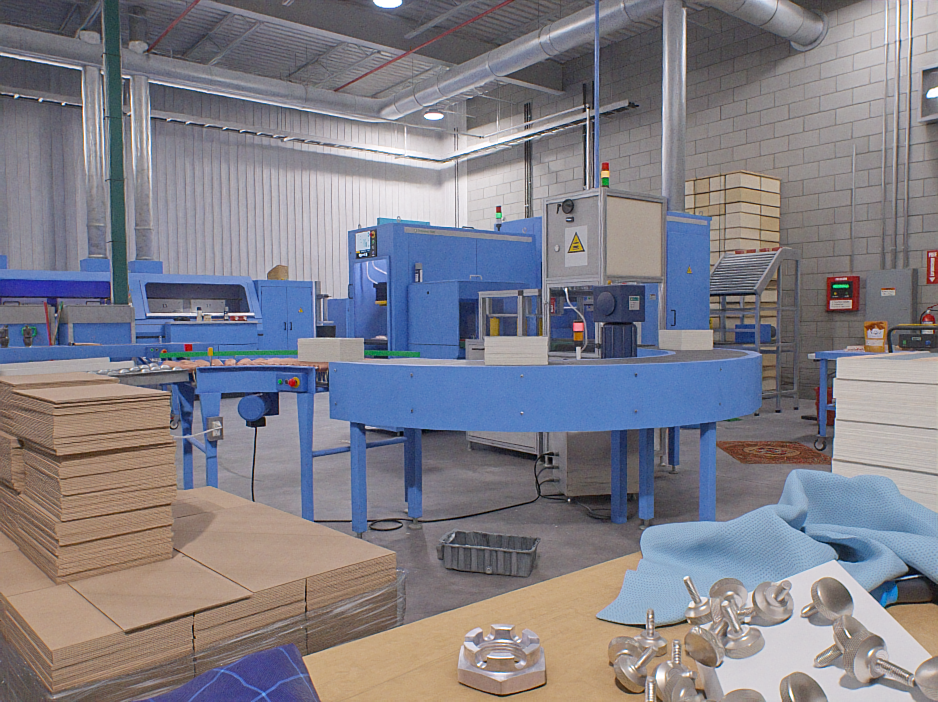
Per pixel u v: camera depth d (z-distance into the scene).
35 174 11.140
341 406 3.599
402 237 6.711
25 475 2.165
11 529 2.241
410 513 3.872
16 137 10.967
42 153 11.179
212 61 11.327
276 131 12.860
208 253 12.771
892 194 8.777
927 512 0.594
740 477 5.033
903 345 5.182
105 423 1.904
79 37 10.323
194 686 0.322
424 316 6.559
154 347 7.340
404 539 3.686
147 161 10.550
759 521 0.512
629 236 5.131
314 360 3.963
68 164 11.408
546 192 13.291
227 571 1.932
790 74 9.692
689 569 0.558
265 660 0.333
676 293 7.906
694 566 0.558
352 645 0.439
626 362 3.396
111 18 8.374
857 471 0.686
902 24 8.623
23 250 11.068
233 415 8.562
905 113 8.633
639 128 11.629
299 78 13.577
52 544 1.883
